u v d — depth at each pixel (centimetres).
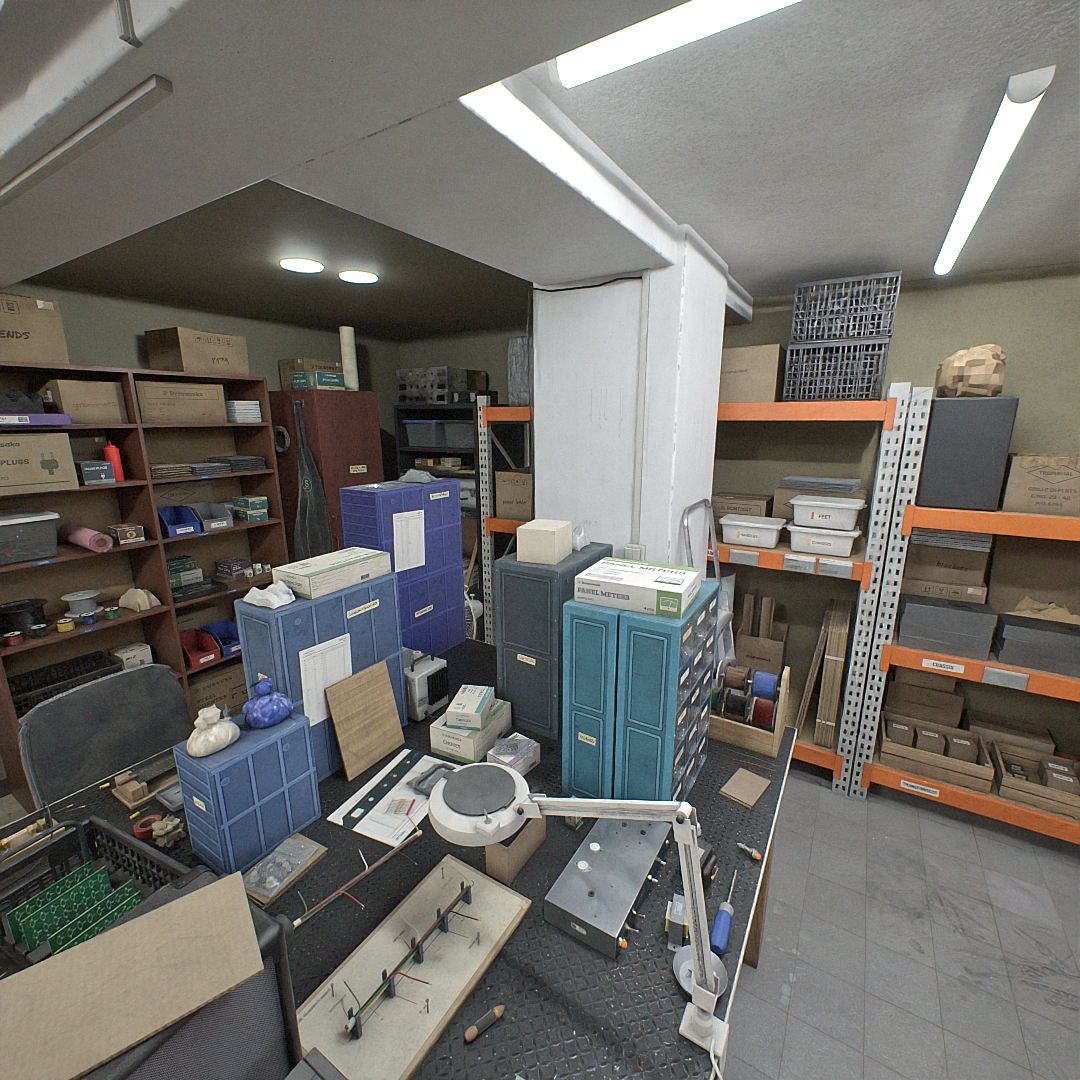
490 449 325.6
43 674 258.7
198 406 272.3
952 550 242.3
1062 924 187.6
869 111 110.2
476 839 89.6
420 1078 76.1
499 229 143.4
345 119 90.7
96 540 235.0
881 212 165.0
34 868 112.0
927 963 174.5
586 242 154.4
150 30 69.9
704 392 214.5
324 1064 60.9
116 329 269.0
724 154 128.0
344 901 104.0
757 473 301.5
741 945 95.0
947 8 82.4
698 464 219.8
